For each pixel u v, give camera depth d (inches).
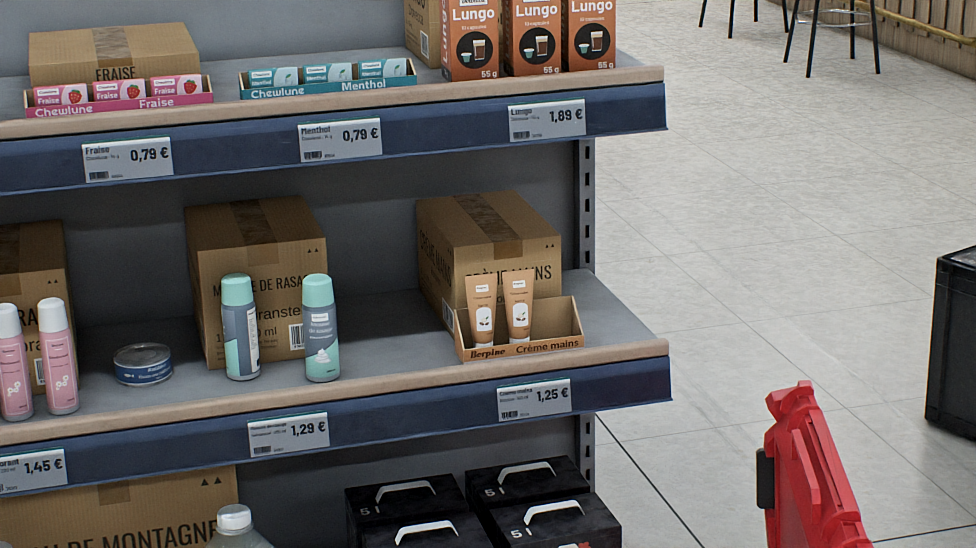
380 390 92.29
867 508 131.24
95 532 97.06
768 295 178.84
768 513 101.45
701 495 134.04
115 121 84.31
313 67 88.75
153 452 89.35
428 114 88.85
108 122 84.22
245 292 92.05
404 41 103.39
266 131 86.59
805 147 237.78
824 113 257.06
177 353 98.11
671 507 132.12
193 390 92.66
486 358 95.33
